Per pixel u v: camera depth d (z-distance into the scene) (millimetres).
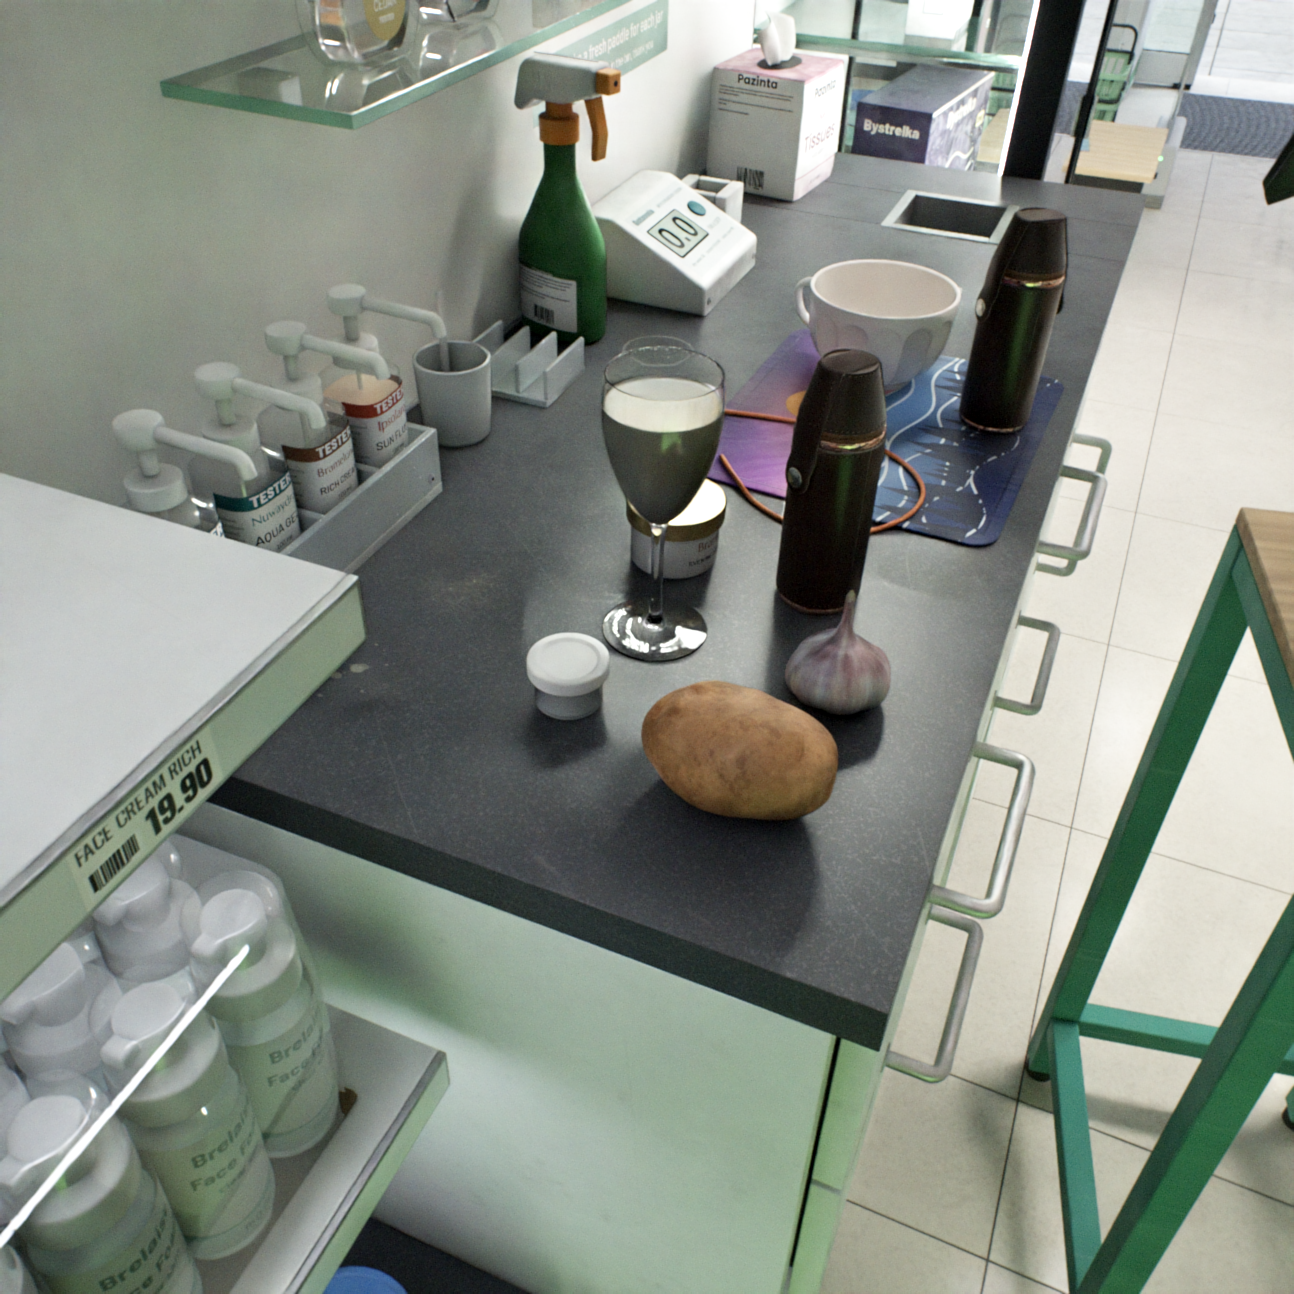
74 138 604
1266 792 1937
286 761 643
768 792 568
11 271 590
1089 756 1992
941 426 946
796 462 696
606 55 1116
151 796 374
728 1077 609
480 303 1020
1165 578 2397
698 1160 668
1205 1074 932
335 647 450
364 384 798
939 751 660
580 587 772
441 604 755
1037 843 1839
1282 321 3380
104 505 487
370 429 781
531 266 1027
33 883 338
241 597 441
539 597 763
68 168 605
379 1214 903
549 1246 814
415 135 870
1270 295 3522
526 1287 869
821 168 1391
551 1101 698
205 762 395
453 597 761
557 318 1038
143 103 638
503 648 722
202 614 432
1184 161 4493
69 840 348
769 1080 596
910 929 565
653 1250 754
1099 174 3076
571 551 804
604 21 1096
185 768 386
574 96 930
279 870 671
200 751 391
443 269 951
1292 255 3769
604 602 760
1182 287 3561
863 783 639
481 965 643
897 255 1234
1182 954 1686
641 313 1110
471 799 624
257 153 725
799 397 980
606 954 590
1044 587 2365
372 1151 601
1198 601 2339
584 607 756
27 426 622
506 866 589
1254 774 1969
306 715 672
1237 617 1061
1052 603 2324
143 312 674
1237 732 2047
